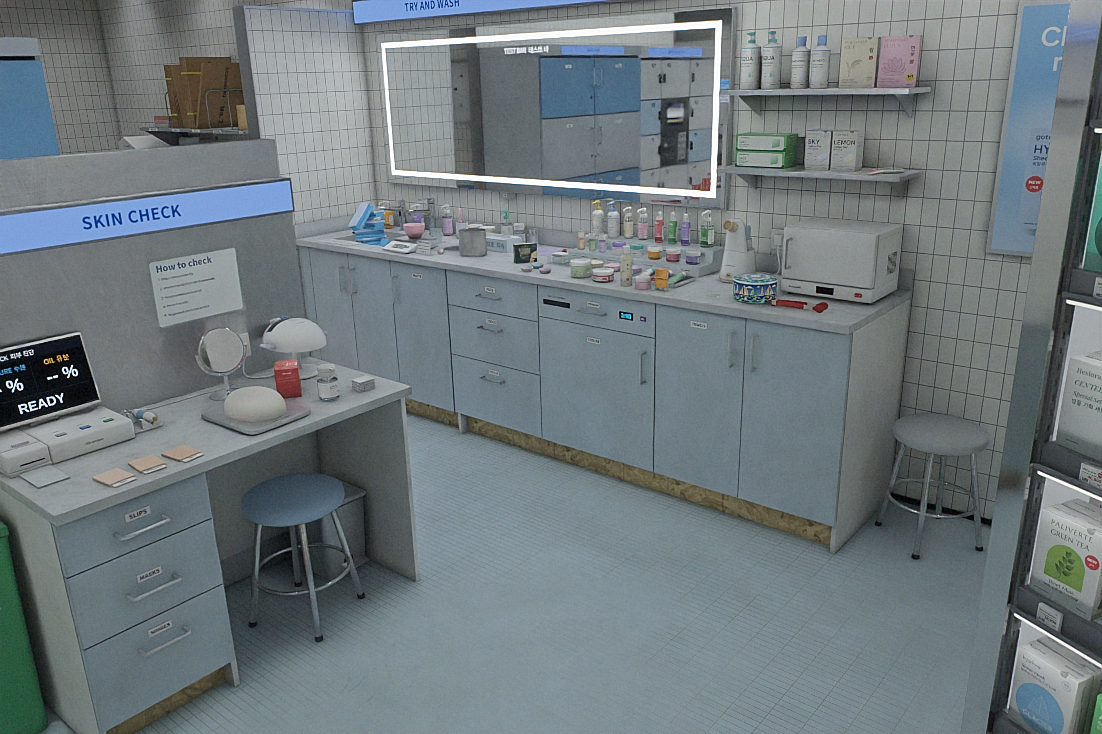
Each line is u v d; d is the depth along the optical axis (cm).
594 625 291.9
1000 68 304.6
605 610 299.9
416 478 403.0
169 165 280.6
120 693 235.9
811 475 325.8
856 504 340.4
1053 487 174.7
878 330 322.6
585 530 352.9
